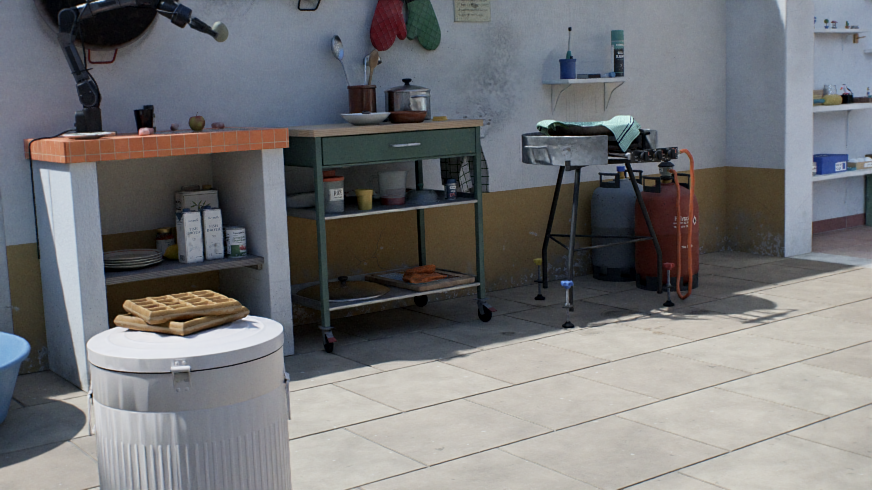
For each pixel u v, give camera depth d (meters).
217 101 4.404
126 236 4.235
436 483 2.794
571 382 3.681
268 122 4.545
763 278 5.401
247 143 3.979
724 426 3.161
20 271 4.013
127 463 1.783
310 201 4.464
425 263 4.975
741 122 6.132
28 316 4.044
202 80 4.358
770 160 6.003
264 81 4.517
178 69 4.296
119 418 1.777
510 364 3.940
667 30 5.874
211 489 1.781
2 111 3.924
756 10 5.967
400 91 4.615
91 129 3.879
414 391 3.640
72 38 3.855
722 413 3.283
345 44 4.725
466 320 4.699
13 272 3.998
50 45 4.001
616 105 5.703
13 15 3.916
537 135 4.910
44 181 3.883
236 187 4.249
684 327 4.417
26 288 4.031
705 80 6.086
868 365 3.752
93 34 4.013
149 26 4.163
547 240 4.997
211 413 1.766
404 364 3.996
